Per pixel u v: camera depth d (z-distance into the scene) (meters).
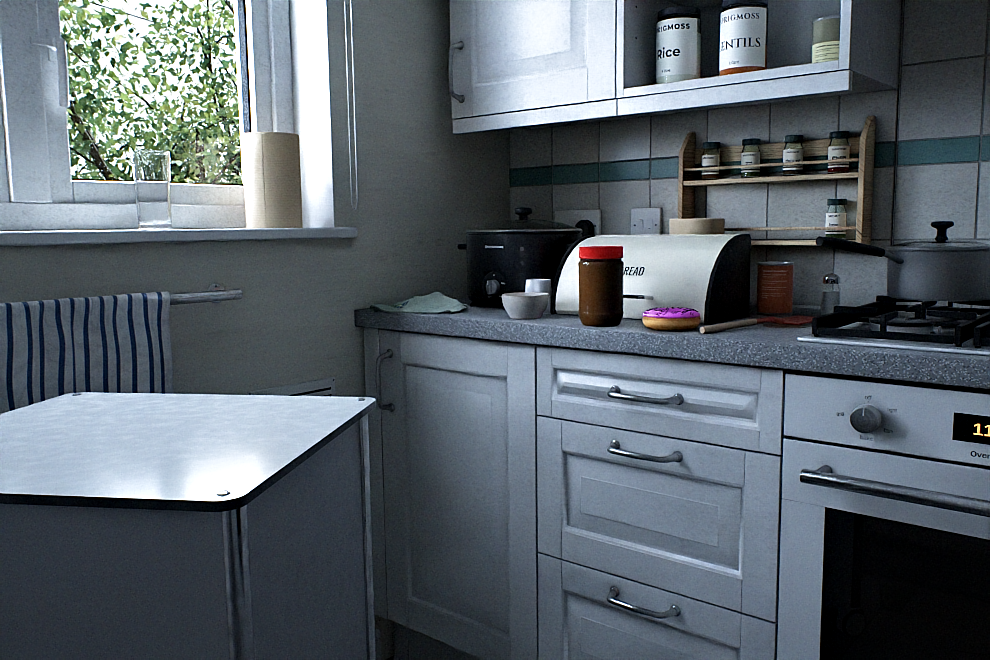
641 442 1.527
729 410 1.412
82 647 0.760
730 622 1.449
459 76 2.063
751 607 1.420
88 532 0.744
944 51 1.656
